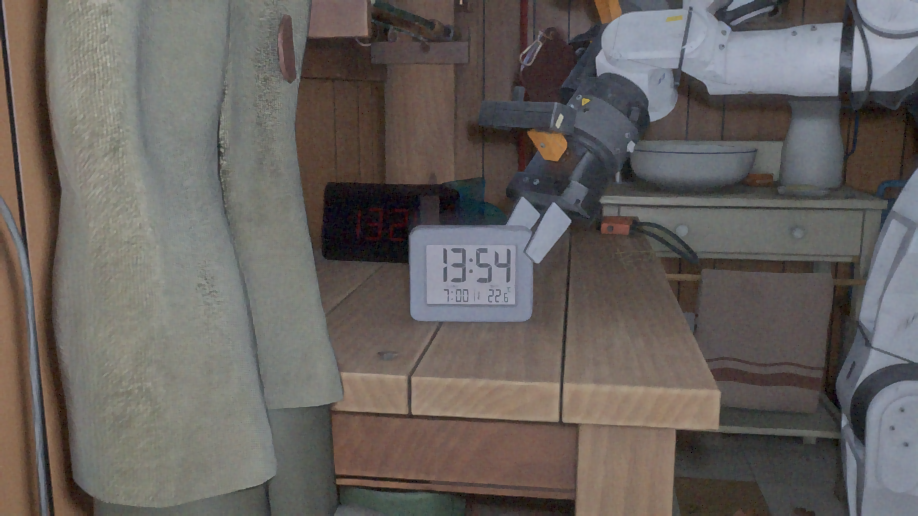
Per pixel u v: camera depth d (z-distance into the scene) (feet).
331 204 3.974
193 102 1.509
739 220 6.952
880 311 3.785
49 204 2.126
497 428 2.638
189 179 1.493
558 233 2.873
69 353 1.445
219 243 1.513
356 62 4.699
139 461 1.433
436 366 2.449
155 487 1.441
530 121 2.727
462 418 2.648
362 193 3.949
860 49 2.660
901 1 2.566
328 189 3.985
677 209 7.004
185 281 1.432
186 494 1.466
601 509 2.464
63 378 1.490
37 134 2.072
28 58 2.032
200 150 1.547
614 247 4.327
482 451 2.660
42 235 2.102
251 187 1.833
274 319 1.872
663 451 2.404
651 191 7.350
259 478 1.541
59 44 1.270
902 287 3.728
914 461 3.712
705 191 7.284
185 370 1.440
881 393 3.735
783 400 6.973
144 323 1.382
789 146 7.519
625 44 2.914
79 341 1.423
